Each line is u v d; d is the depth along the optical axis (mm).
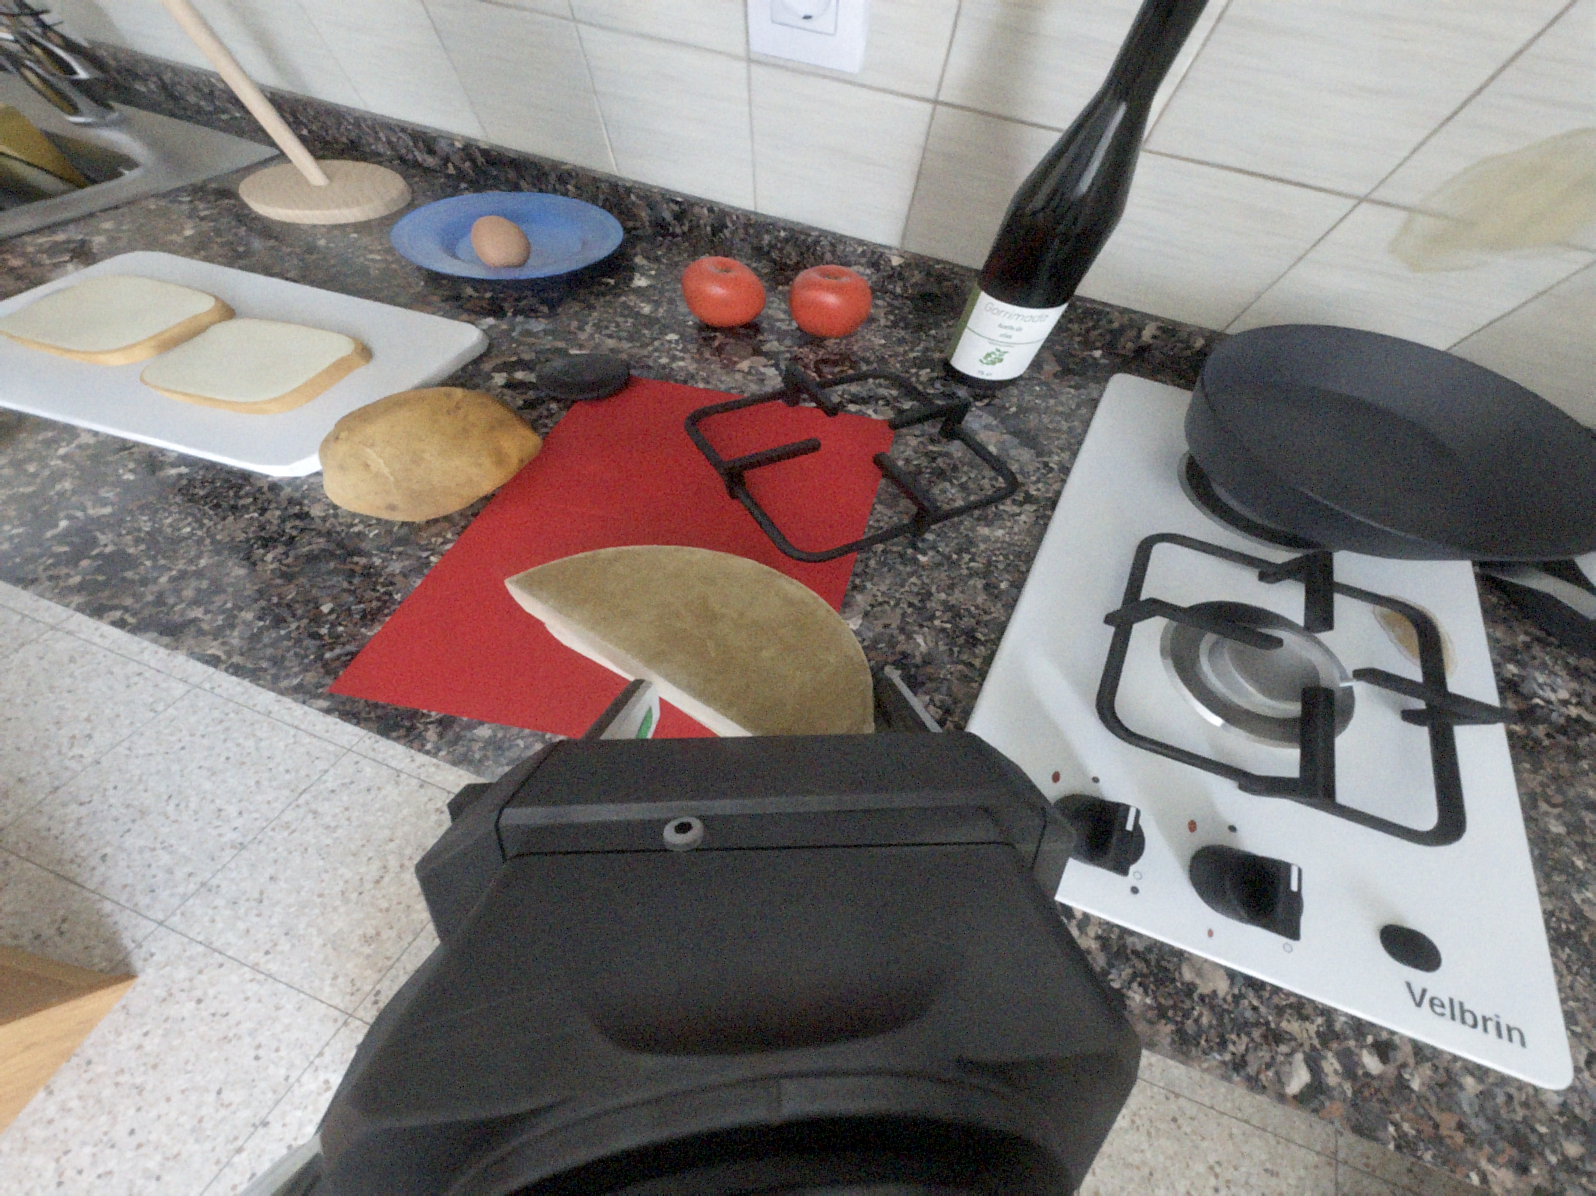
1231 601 309
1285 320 395
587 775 89
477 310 410
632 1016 51
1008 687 268
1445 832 231
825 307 385
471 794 97
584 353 377
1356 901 227
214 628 256
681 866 72
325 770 973
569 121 445
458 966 56
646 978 56
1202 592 312
